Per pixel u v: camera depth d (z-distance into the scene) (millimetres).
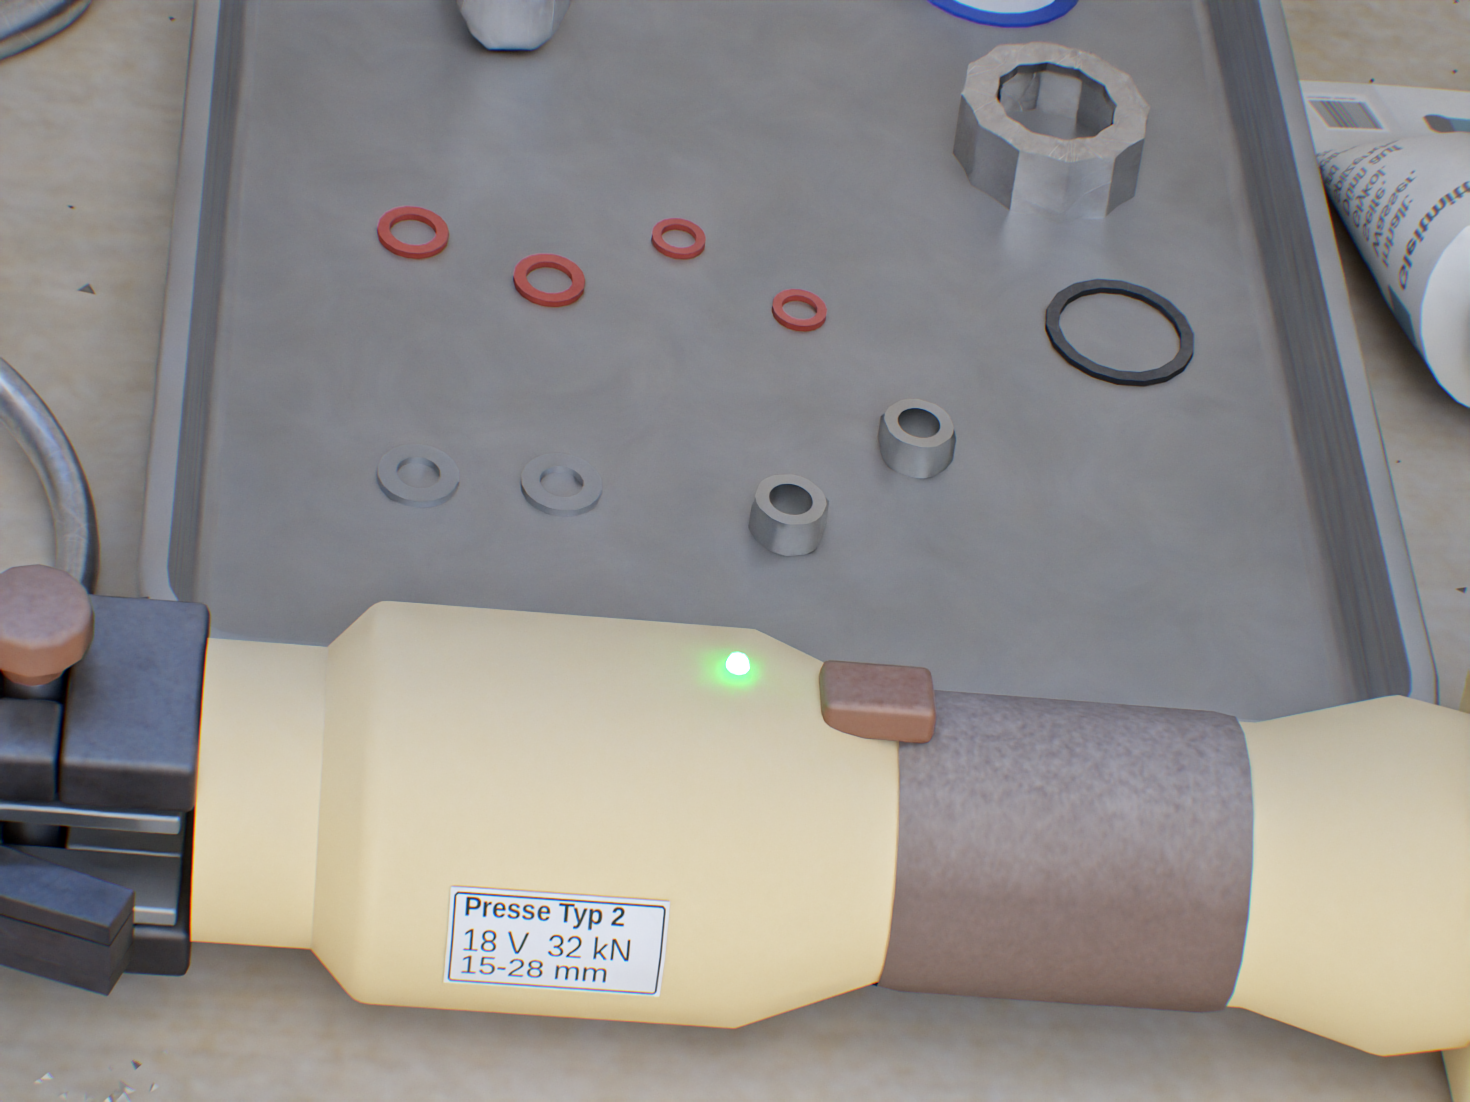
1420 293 1085
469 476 1031
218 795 864
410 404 1048
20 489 1012
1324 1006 896
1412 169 1113
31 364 1047
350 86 1144
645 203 1123
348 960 873
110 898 853
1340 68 1223
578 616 893
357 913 864
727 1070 904
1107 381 1092
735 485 1042
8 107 1124
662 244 1108
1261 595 1037
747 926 870
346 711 867
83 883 855
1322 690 1014
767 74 1175
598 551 1017
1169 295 1123
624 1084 898
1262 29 1174
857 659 1000
